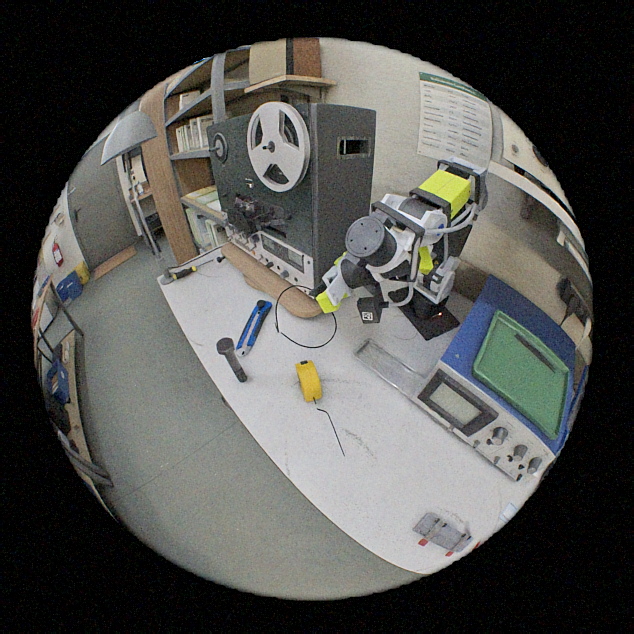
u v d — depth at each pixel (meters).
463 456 0.332
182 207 1.461
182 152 1.043
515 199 0.372
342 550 0.695
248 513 0.831
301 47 0.319
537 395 0.243
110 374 1.329
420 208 0.296
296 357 0.505
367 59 0.351
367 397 0.436
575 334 0.339
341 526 0.274
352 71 0.427
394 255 0.296
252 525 0.787
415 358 0.491
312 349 0.518
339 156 0.344
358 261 0.285
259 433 0.391
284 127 0.312
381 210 0.297
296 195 0.400
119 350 1.487
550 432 0.180
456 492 0.286
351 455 0.360
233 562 0.611
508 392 0.246
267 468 0.998
